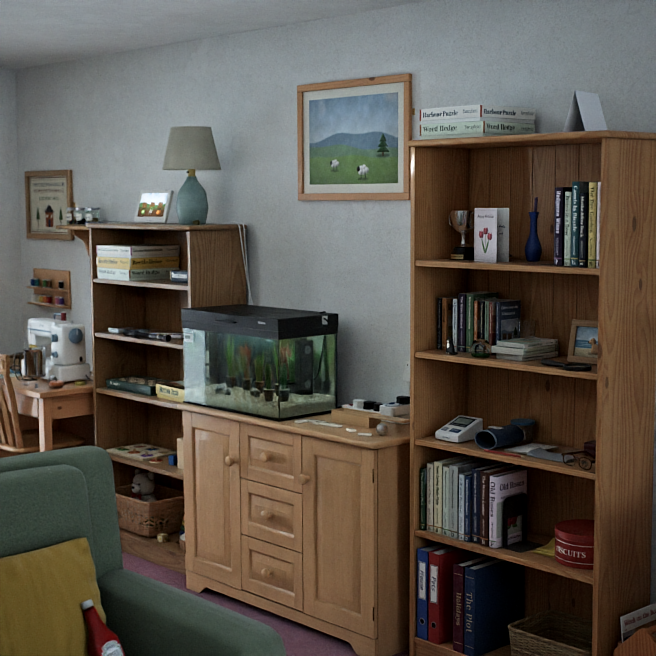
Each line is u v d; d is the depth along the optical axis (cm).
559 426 404.0
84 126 610.9
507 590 413.0
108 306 564.1
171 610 303.3
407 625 434.2
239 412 471.2
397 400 449.2
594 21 385.5
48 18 473.6
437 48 434.7
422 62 440.5
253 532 468.5
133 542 550.9
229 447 476.8
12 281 666.4
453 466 406.6
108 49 573.0
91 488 329.4
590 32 386.9
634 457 371.7
